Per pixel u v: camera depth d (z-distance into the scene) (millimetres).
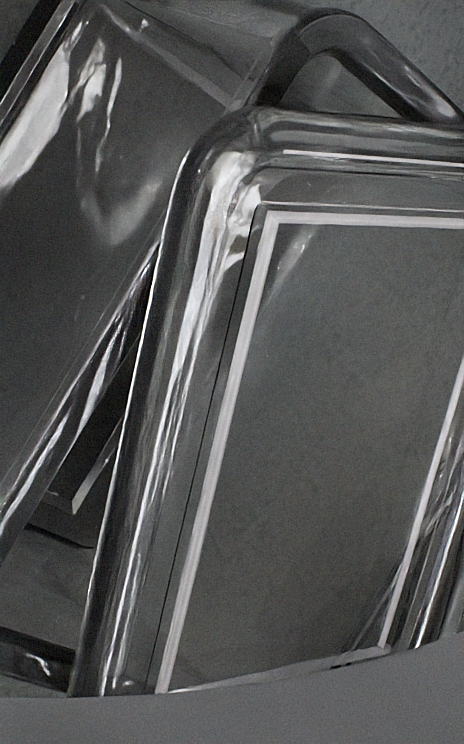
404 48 255
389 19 250
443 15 257
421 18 254
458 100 268
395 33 252
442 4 256
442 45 260
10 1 206
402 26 252
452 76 265
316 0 239
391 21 250
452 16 259
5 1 206
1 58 209
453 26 260
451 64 263
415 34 255
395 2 249
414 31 255
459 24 260
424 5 253
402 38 254
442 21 258
